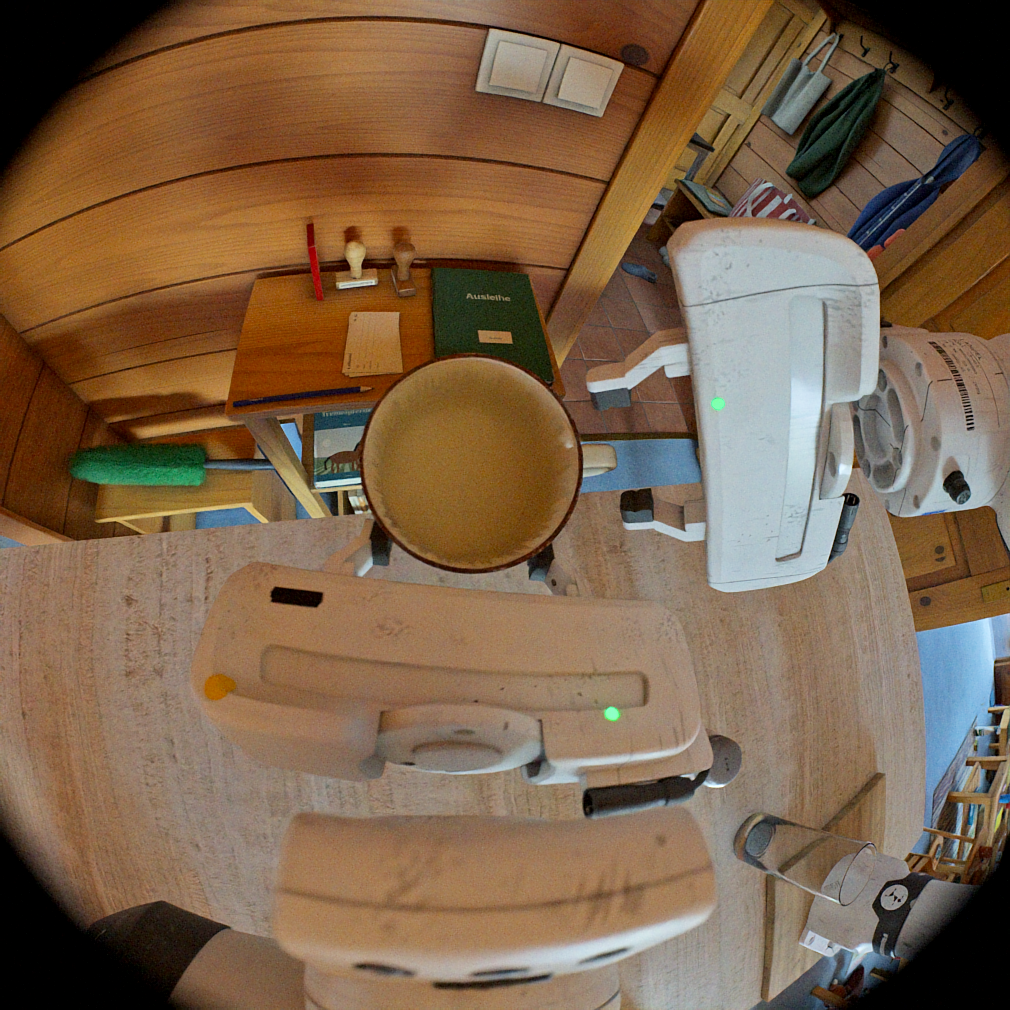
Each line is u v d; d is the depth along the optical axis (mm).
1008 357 78
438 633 140
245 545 294
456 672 131
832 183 1079
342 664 123
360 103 280
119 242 305
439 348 464
